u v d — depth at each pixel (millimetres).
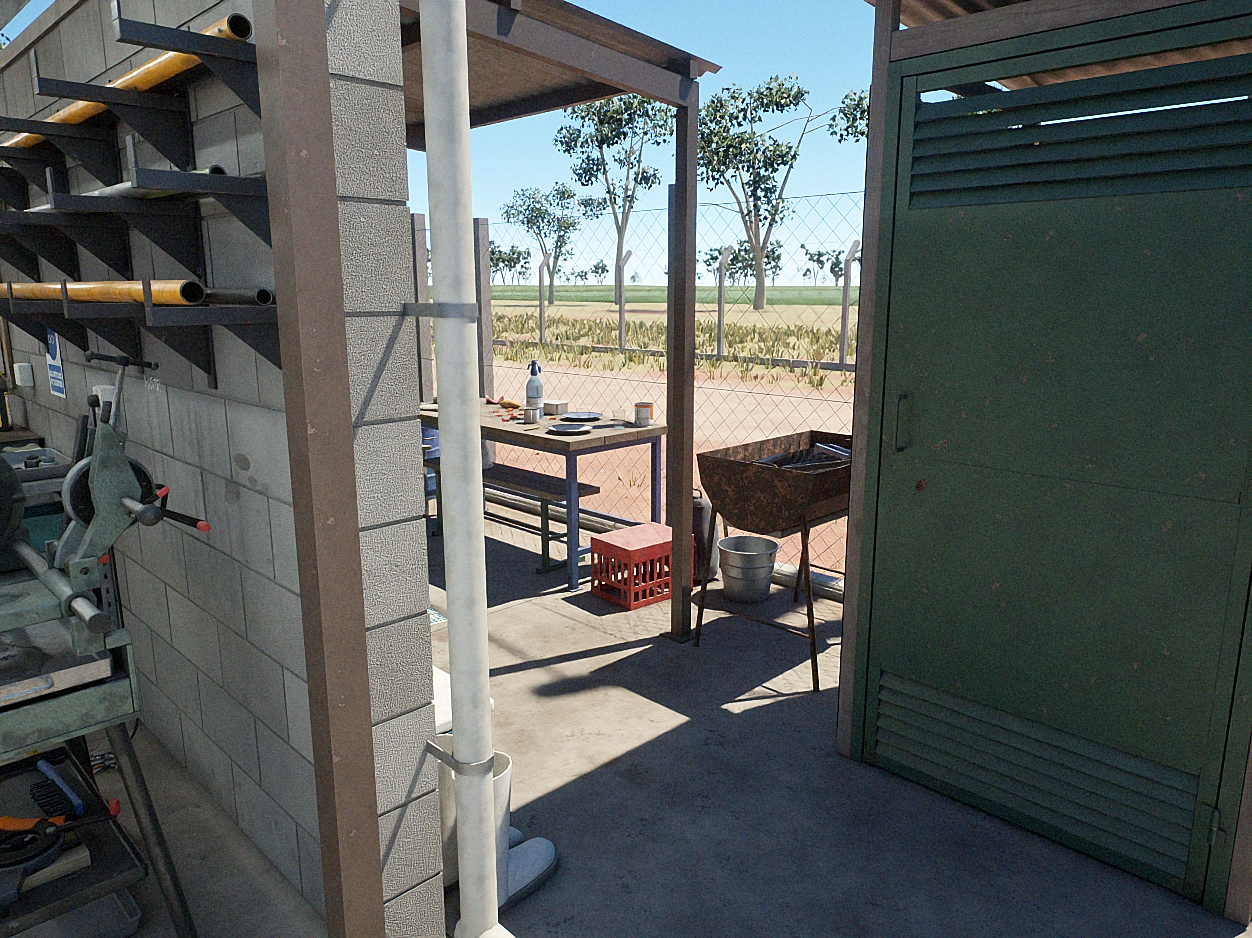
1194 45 1831
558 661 3416
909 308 2360
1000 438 2235
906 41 2267
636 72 3012
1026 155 2102
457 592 1642
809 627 3130
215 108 1796
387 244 1579
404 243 1603
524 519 5511
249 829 2304
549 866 2163
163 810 2443
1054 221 2070
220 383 1997
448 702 2347
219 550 2171
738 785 2564
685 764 2677
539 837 2229
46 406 3304
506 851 2023
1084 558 2131
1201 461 1926
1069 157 2027
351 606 1531
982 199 2187
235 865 2210
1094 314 2037
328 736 1545
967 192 2223
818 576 4081
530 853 2134
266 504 1906
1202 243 1867
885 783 2574
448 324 1541
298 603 1858
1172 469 1968
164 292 1714
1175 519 1979
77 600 1624
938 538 2396
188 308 1452
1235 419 1870
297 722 1957
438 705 2330
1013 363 2185
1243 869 1983
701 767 2660
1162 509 1994
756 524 3197
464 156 1499
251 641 2092
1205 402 1905
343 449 1478
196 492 2216
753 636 3659
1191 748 2023
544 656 3462
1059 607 2190
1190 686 2006
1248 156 1796
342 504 1491
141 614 2755
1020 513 2226
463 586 1638
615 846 2284
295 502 1501
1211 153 1846
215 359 1997
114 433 1651
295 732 1974
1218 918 2022
